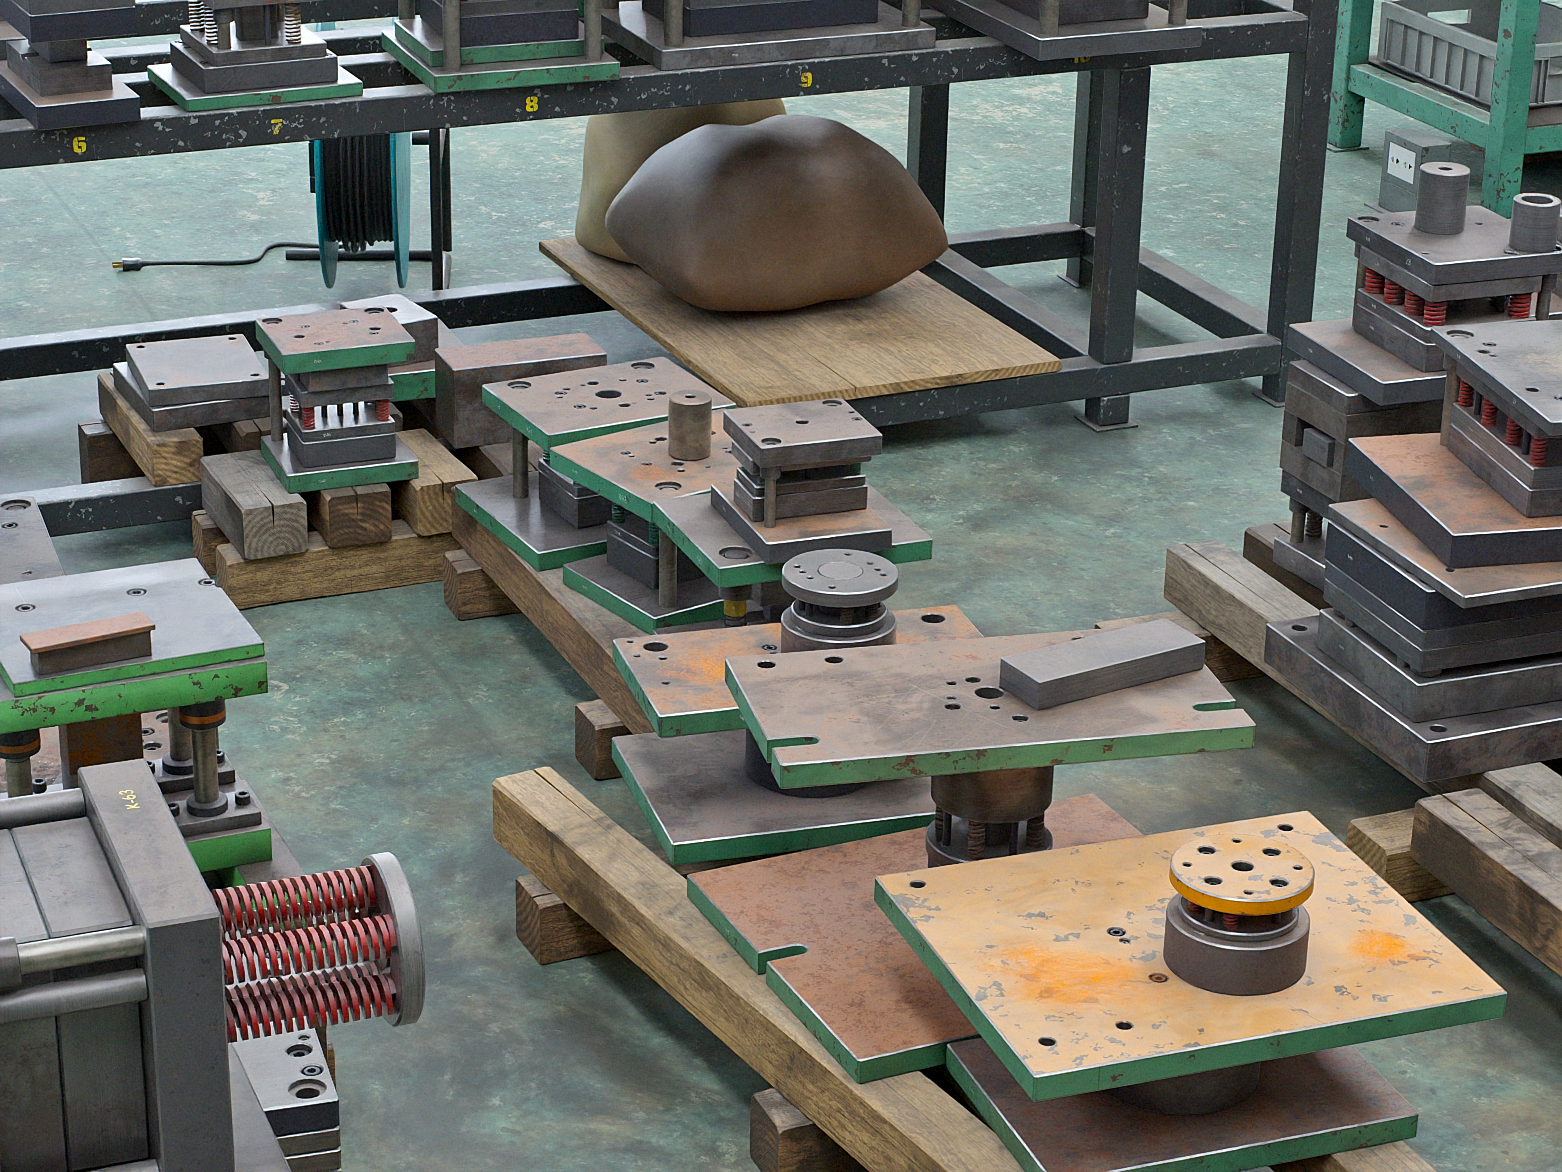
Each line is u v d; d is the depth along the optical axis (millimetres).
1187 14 4764
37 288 5273
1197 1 4762
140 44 6821
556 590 3803
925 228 4819
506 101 4188
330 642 3995
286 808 3578
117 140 3999
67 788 2665
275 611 4079
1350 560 3483
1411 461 3541
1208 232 5699
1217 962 2667
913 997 2900
